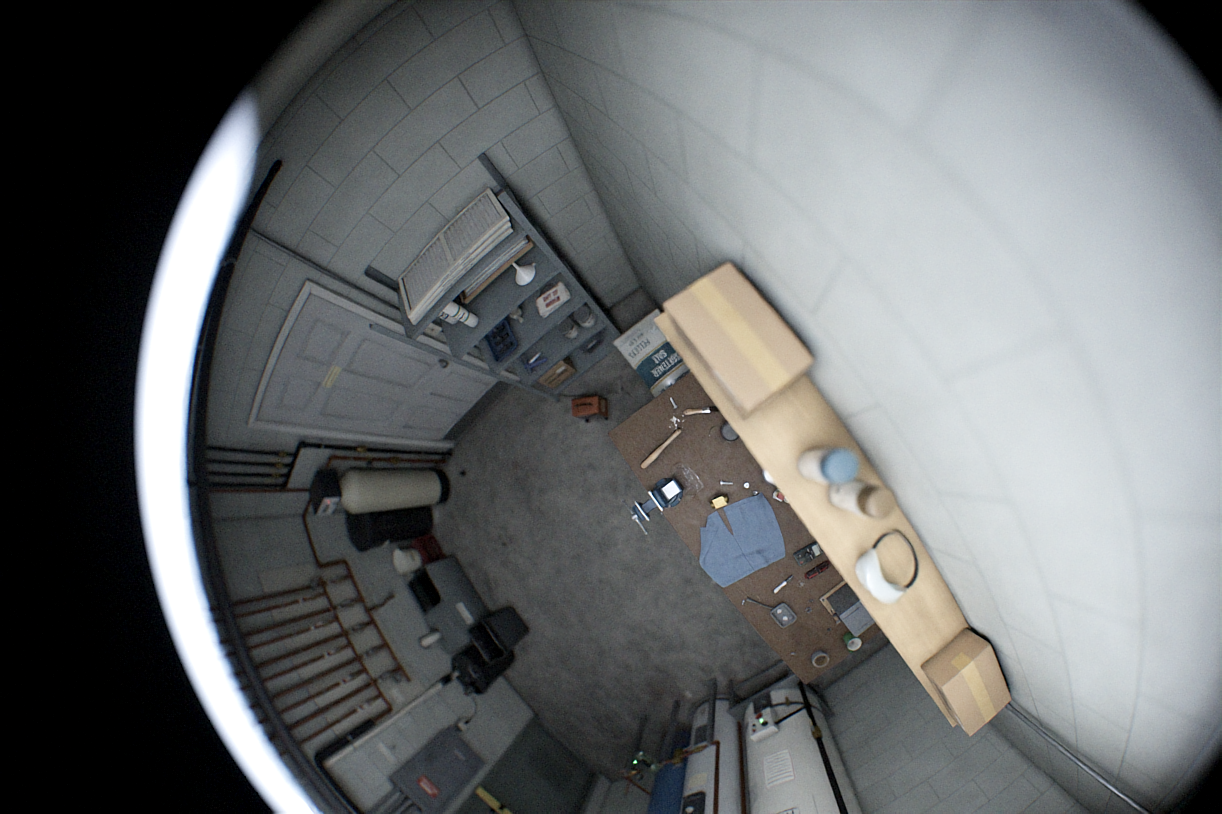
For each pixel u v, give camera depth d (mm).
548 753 2082
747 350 663
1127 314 118
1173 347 87
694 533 1687
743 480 1712
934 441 486
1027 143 113
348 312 896
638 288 2720
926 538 745
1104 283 126
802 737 1464
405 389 1623
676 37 261
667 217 905
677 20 227
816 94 225
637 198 1016
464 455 2586
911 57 125
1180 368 86
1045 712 456
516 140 941
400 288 997
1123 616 189
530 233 1112
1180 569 102
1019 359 249
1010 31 51
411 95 414
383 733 848
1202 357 63
